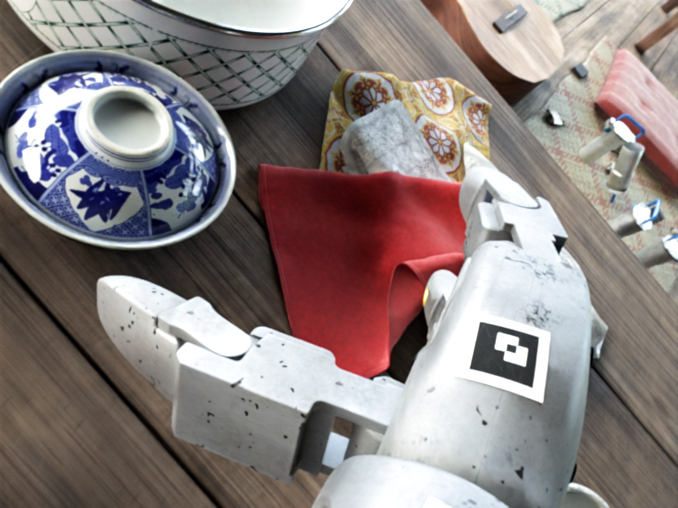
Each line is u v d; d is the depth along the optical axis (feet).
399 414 0.359
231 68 1.043
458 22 3.648
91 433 0.838
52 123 0.774
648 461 1.488
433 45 1.819
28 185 0.762
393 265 1.246
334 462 0.437
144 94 0.829
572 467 0.350
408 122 1.442
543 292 0.419
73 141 0.771
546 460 0.328
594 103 4.506
